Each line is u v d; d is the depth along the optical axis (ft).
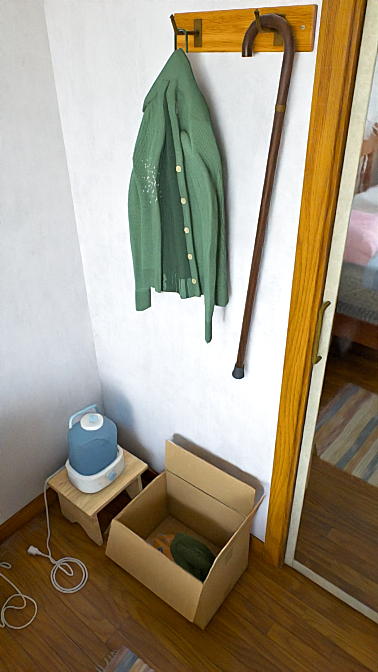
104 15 3.835
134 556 5.026
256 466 5.072
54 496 6.416
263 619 5.097
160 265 4.060
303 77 3.055
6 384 5.229
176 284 4.205
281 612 5.156
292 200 3.474
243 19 3.088
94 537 5.857
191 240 3.843
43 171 4.739
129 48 3.817
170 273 4.156
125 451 6.254
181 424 5.639
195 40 3.357
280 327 4.053
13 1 3.998
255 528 5.581
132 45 3.787
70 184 5.039
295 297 3.763
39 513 6.288
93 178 4.765
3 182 4.446
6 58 4.104
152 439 6.218
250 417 4.796
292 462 4.683
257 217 3.729
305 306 3.739
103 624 5.081
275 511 5.115
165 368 5.363
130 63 3.874
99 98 4.254
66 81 4.426
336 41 2.801
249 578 5.488
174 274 4.154
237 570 5.318
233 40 3.190
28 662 4.780
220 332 4.547
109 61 4.003
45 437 5.973
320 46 2.867
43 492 6.250
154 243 4.036
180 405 5.485
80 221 5.203
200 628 5.030
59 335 5.607
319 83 2.961
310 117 3.088
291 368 4.106
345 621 5.065
